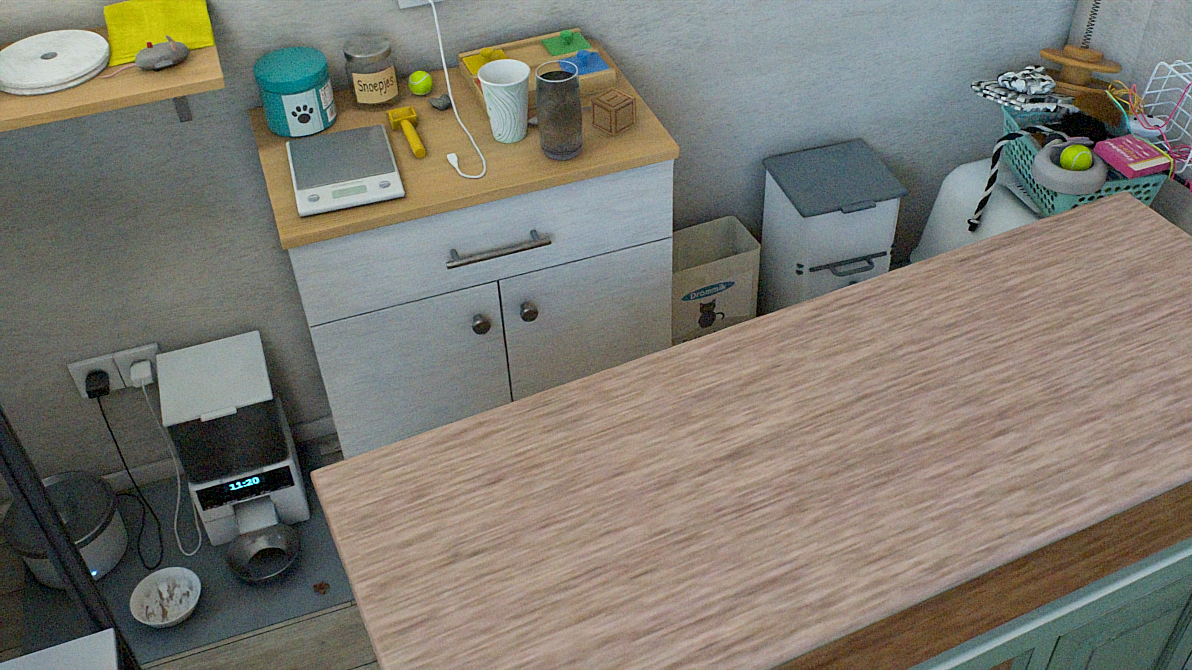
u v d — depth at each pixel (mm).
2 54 1670
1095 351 1344
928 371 1330
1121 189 2146
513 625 1096
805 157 2347
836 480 1214
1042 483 1200
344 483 1238
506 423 1295
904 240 2675
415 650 1079
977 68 2422
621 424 1287
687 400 1311
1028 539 1147
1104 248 1486
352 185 1707
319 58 1826
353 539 1180
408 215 1689
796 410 1292
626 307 1962
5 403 2129
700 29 2133
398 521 1196
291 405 2363
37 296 2016
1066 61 2192
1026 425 1261
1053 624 1358
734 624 1087
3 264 1957
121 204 1961
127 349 2145
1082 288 1429
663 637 1079
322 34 1895
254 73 1799
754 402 1304
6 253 1946
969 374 1324
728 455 1246
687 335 2387
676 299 2310
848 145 2374
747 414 1291
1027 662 1400
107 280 2042
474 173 1747
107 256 2013
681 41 2136
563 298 1901
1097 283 1435
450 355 1895
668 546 1158
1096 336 1363
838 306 1422
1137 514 1459
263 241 2100
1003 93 2153
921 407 1288
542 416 1301
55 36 1706
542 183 1734
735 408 1298
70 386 2154
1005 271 1460
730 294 2362
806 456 1240
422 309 1815
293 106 1804
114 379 2164
